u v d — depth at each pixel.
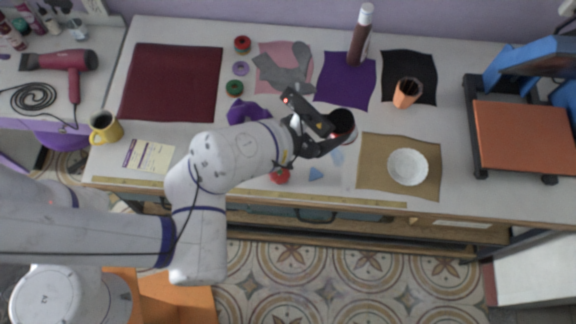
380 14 1.415
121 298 1.098
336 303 1.905
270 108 1.328
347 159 1.253
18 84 1.450
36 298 0.841
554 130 1.185
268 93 1.353
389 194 1.206
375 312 1.890
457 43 1.458
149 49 1.411
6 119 1.490
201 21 1.483
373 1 1.364
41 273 0.863
